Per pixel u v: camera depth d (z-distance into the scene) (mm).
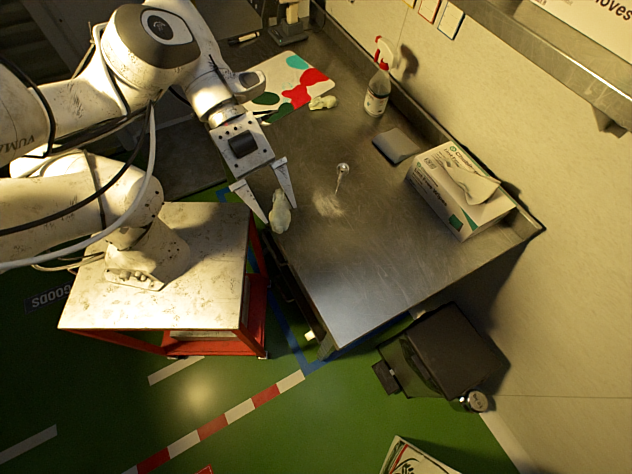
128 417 1345
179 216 897
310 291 736
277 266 1549
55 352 1461
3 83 269
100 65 409
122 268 740
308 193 870
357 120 1015
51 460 1268
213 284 803
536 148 729
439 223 836
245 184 536
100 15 1508
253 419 1355
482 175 804
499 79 740
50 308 1558
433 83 918
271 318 1567
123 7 387
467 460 1307
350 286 745
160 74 418
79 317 753
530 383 1082
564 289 815
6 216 381
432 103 953
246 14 1823
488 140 833
